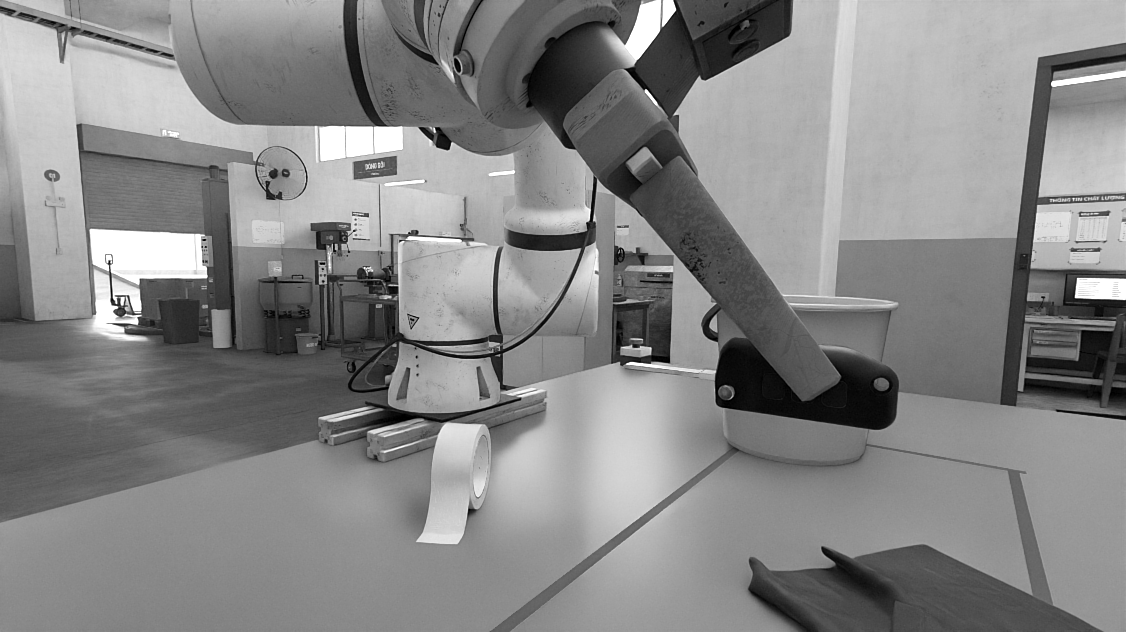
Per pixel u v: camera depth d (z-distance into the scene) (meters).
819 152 2.859
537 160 0.886
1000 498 0.766
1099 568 0.596
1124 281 5.607
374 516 0.676
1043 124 2.672
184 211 13.040
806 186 2.904
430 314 0.962
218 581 0.540
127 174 12.186
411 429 0.891
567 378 1.497
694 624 0.484
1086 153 5.812
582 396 1.297
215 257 8.839
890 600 0.501
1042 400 5.441
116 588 0.530
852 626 0.468
